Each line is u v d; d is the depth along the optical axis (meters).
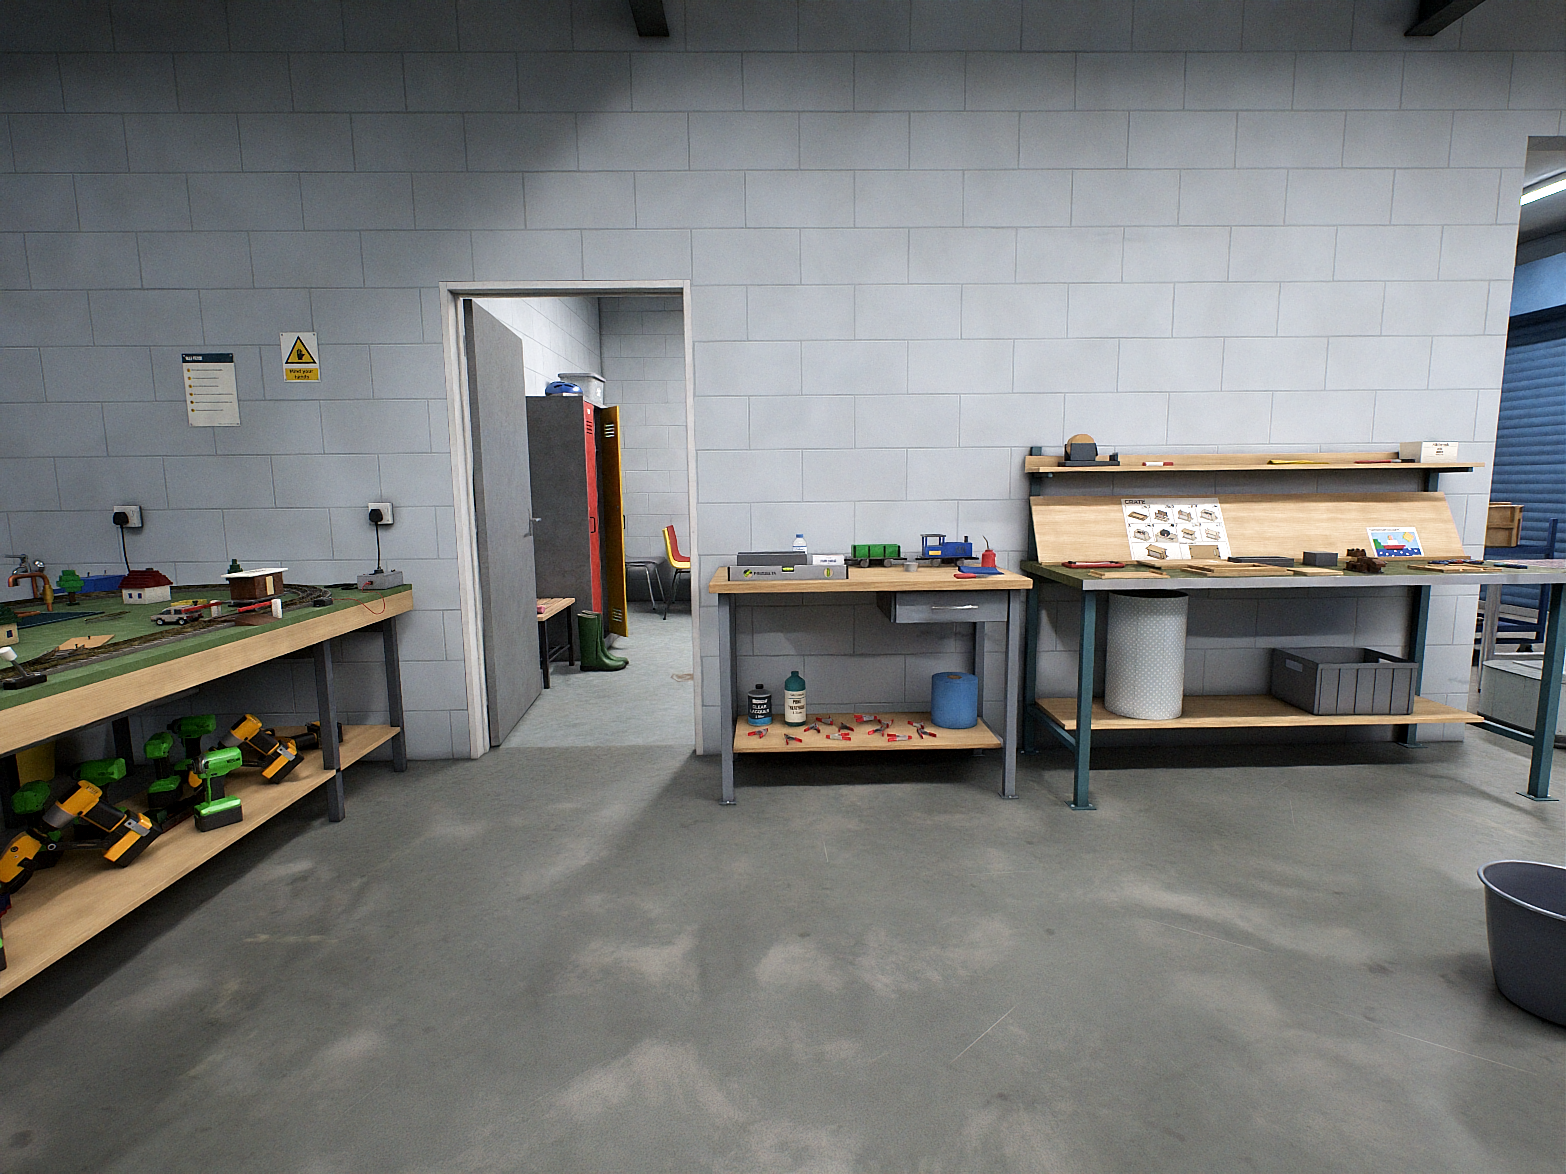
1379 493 3.392
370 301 3.246
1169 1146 1.433
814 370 3.321
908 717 3.394
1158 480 3.414
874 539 3.422
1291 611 3.504
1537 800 2.928
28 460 3.303
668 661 5.410
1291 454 3.376
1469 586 3.506
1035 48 3.170
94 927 1.831
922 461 3.381
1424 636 3.487
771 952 2.039
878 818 2.845
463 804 3.013
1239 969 1.946
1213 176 3.250
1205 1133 1.460
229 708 3.462
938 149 3.214
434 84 3.141
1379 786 3.085
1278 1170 1.380
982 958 2.003
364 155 3.171
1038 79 3.186
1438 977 1.906
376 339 3.267
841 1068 1.633
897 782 3.184
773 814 2.889
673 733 3.843
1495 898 1.799
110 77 3.113
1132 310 3.316
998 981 1.910
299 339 3.258
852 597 3.454
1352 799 2.964
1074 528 3.315
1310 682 3.227
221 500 3.341
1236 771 3.261
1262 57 3.193
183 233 3.196
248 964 2.014
